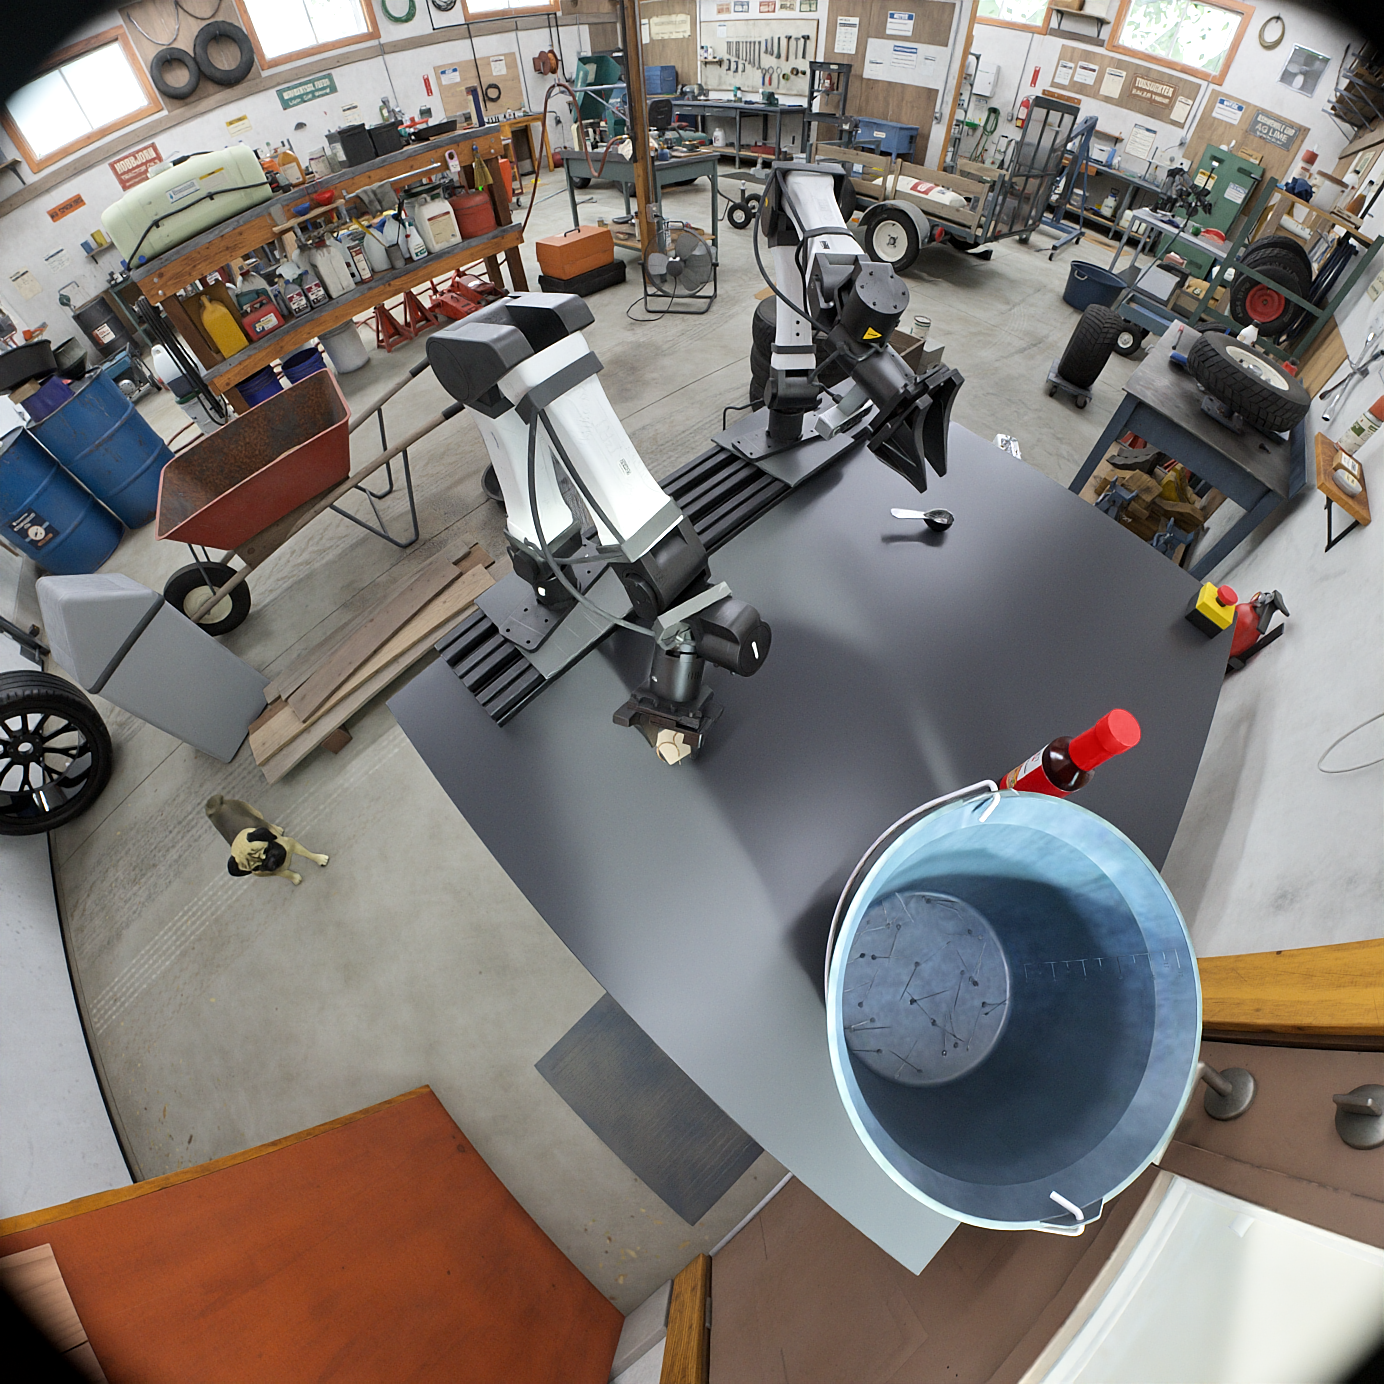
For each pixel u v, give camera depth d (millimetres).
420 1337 505
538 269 3670
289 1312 393
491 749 655
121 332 3725
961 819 391
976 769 637
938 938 536
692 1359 597
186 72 2623
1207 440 1091
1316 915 398
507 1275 763
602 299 3241
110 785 1514
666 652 524
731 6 4304
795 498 871
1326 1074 276
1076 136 3499
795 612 754
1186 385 1248
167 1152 939
